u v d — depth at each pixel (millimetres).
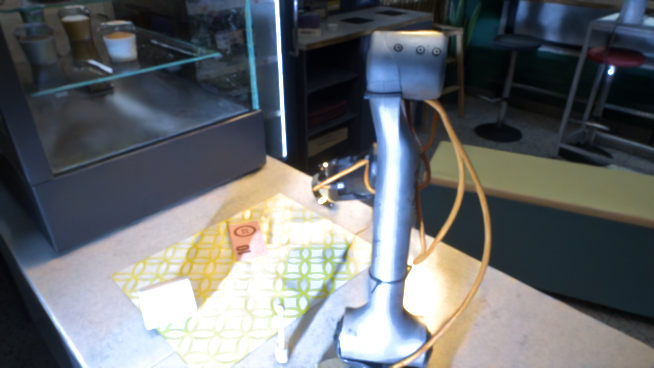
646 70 3410
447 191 2047
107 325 763
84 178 891
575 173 2044
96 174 905
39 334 1951
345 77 2896
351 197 844
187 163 1049
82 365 716
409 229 521
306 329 753
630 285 1903
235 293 825
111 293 828
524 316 775
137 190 982
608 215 1809
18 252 932
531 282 2089
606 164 3235
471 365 691
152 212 1030
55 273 876
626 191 1904
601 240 1864
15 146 786
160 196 1029
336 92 3169
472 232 2093
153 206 1025
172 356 708
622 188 1924
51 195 858
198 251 929
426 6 4037
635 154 3393
